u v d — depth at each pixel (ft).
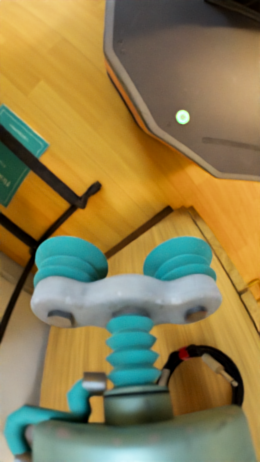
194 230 1.470
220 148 0.933
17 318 1.846
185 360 0.833
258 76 0.692
